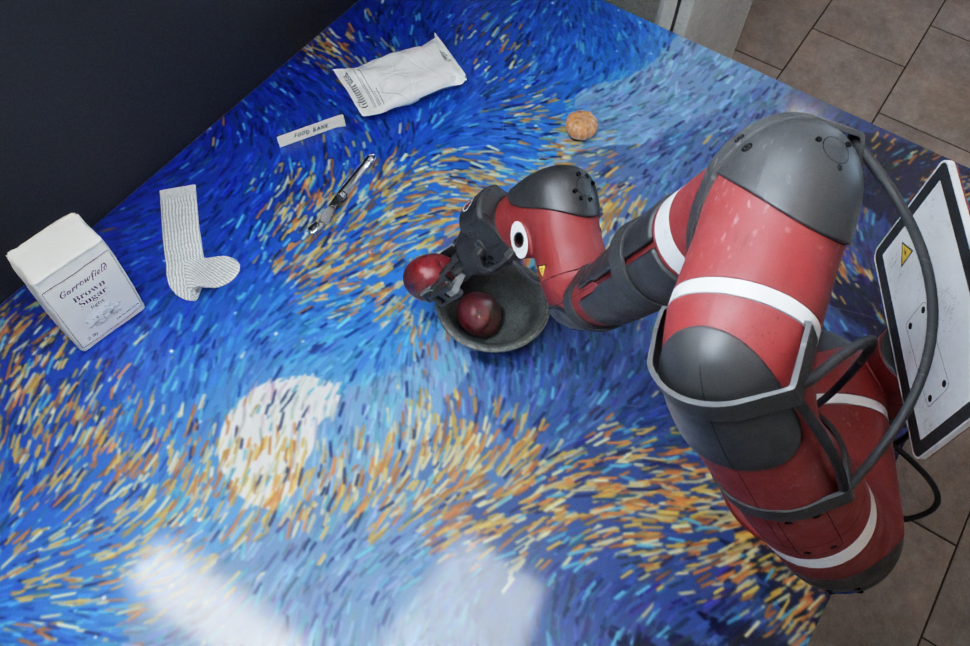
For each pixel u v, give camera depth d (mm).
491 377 1313
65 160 1322
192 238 1432
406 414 1279
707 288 557
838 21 2904
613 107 1604
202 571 1157
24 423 1263
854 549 738
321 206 1475
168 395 1289
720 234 573
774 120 598
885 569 816
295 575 1156
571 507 1210
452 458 1245
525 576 1160
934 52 2833
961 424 750
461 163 1529
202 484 1219
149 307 1367
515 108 1599
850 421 860
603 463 1244
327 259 1419
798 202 558
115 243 1430
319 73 1638
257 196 1485
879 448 628
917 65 2801
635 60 1668
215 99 1537
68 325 1259
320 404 1285
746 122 1589
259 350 1331
